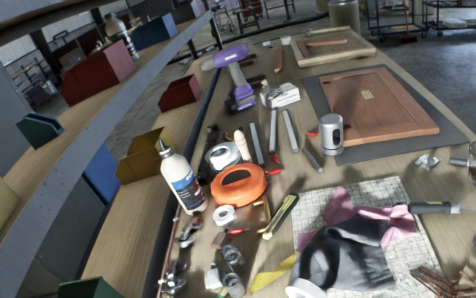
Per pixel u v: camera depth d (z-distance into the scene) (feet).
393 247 1.859
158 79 17.625
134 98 2.241
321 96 3.476
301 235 2.074
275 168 2.691
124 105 2.080
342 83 3.523
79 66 1.998
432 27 12.858
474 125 7.217
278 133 3.101
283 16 24.104
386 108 2.902
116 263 2.262
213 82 4.933
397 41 13.097
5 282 0.952
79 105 2.160
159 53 2.804
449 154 2.344
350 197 2.101
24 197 1.181
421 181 2.203
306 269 1.841
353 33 5.418
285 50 5.330
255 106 3.710
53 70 39.179
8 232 1.005
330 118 2.409
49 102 29.887
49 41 40.201
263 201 2.389
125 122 13.332
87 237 7.031
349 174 2.424
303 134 2.981
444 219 1.925
